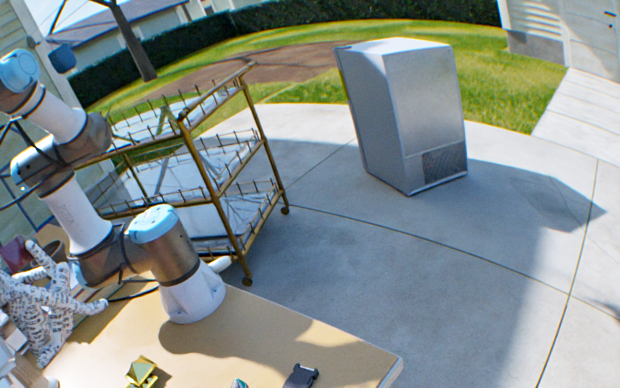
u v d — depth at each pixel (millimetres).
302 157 2694
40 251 357
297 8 8587
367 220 2043
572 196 1748
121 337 848
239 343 733
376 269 1814
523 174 1965
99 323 906
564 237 1597
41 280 1163
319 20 8642
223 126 3660
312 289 1855
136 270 723
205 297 777
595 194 1708
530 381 1285
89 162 1576
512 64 3393
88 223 656
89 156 547
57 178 568
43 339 375
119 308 912
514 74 3139
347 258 1911
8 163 2311
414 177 1978
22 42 1971
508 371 1337
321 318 1740
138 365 724
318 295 1822
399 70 1493
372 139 2021
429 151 1881
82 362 845
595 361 1220
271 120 3390
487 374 1360
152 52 9507
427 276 1704
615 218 1562
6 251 337
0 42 1833
